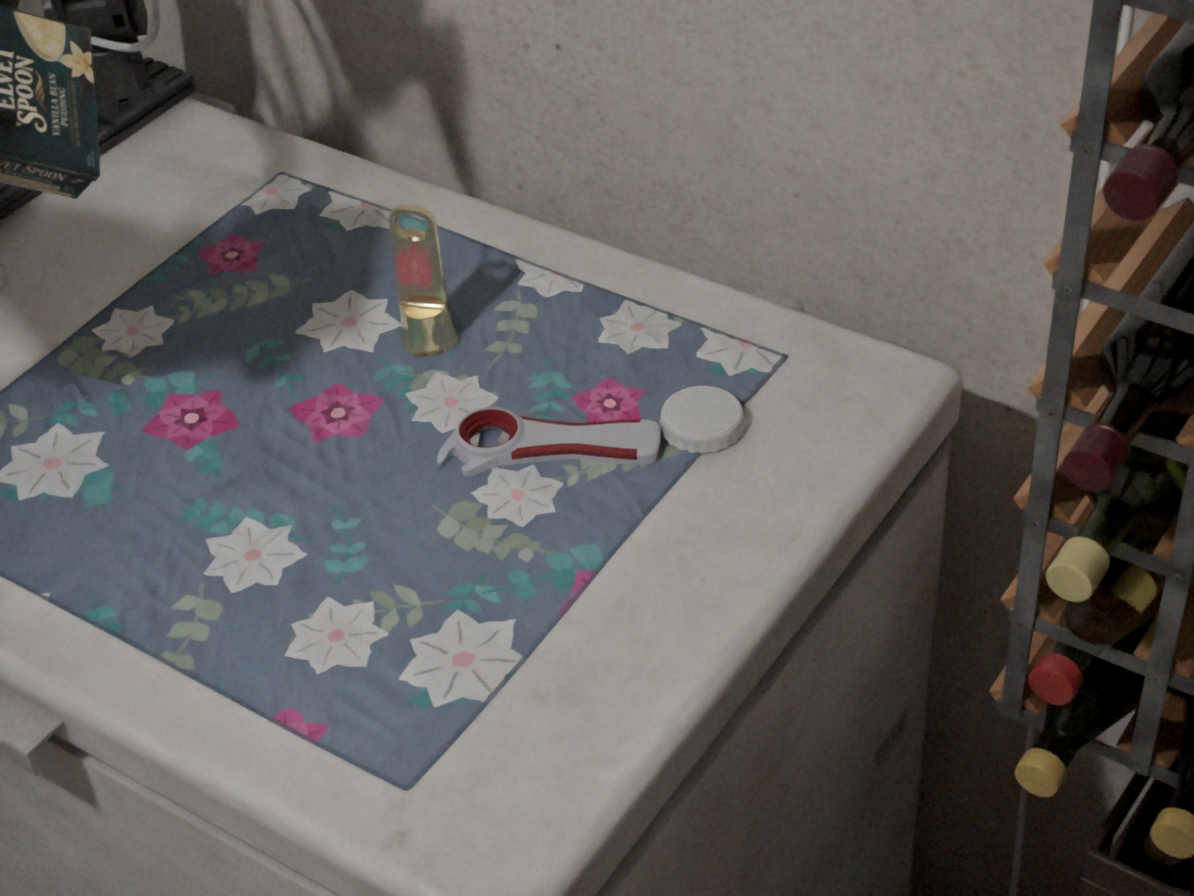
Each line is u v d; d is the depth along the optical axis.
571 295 1.573
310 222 1.668
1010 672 1.481
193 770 1.242
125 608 1.343
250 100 1.990
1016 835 1.904
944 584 1.835
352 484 1.422
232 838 1.282
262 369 1.525
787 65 1.568
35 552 1.389
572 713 1.253
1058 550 1.455
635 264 1.601
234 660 1.301
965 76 1.477
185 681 1.292
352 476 1.429
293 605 1.336
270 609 1.334
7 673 1.316
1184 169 1.134
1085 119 1.148
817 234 1.660
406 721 1.255
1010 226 1.538
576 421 1.460
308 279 1.608
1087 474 1.218
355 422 1.473
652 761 1.226
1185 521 1.291
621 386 1.487
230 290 1.604
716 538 1.363
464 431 1.439
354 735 1.249
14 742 1.290
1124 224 1.248
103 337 1.567
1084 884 1.525
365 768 1.229
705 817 1.330
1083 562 1.276
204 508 1.413
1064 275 1.226
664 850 1.284
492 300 1.574
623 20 1.638
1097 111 1.140
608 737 1.237
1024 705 1.504
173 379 1.522
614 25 1.647
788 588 1.329
